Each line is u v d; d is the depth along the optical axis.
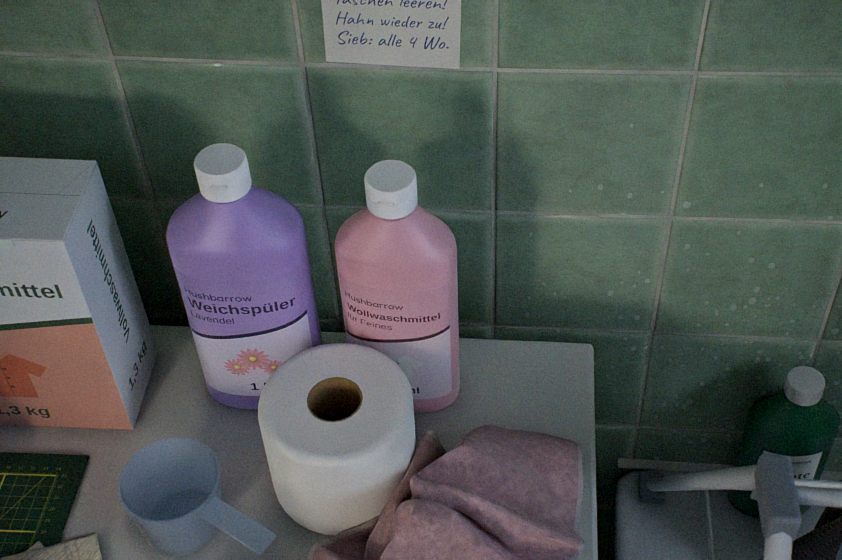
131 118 0.991
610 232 1.038
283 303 0.897
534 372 1.010
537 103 0.940
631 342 1.144
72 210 0.841
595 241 1.048
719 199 1.000
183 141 1.002
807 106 0.923
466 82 0.931
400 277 0.861
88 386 0.942
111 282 0.916
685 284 1.078
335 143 0.989
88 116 0.991
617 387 1.197
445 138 0.975
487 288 1.105
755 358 1.146
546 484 0.892
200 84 0.956
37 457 0.963
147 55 0.939
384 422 0.859
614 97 0.930
